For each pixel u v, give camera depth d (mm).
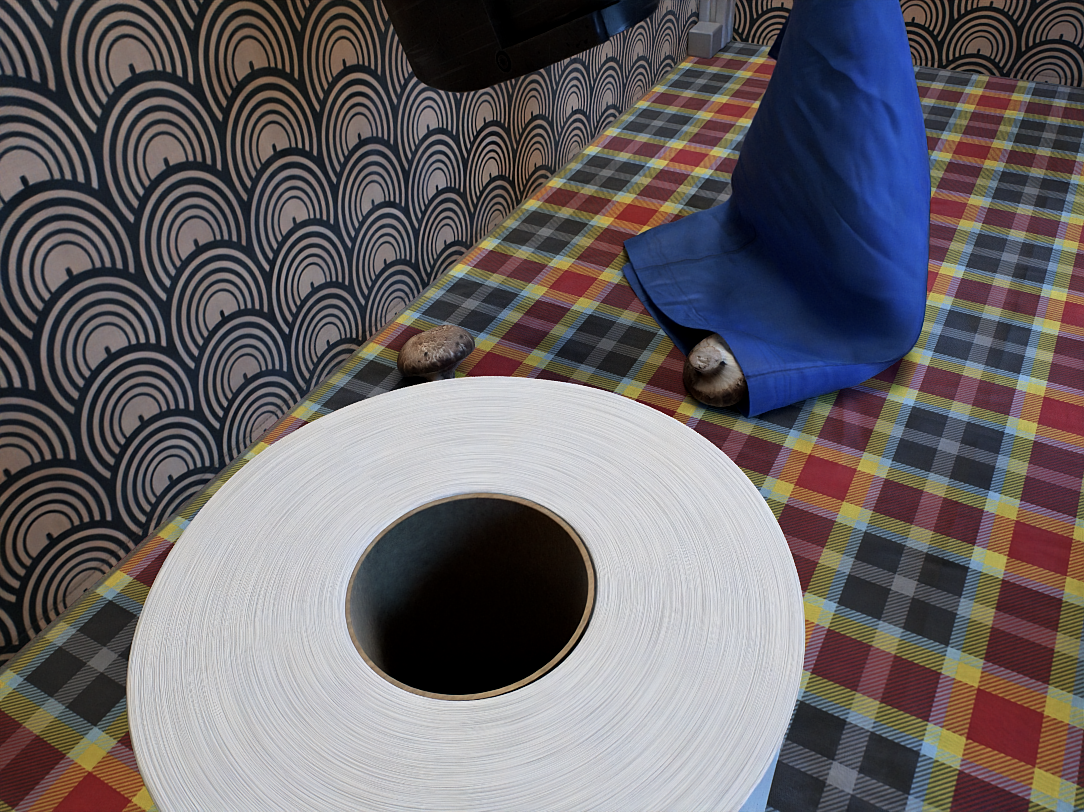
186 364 455
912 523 445
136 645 143
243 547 157
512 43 360
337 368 565
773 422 505
